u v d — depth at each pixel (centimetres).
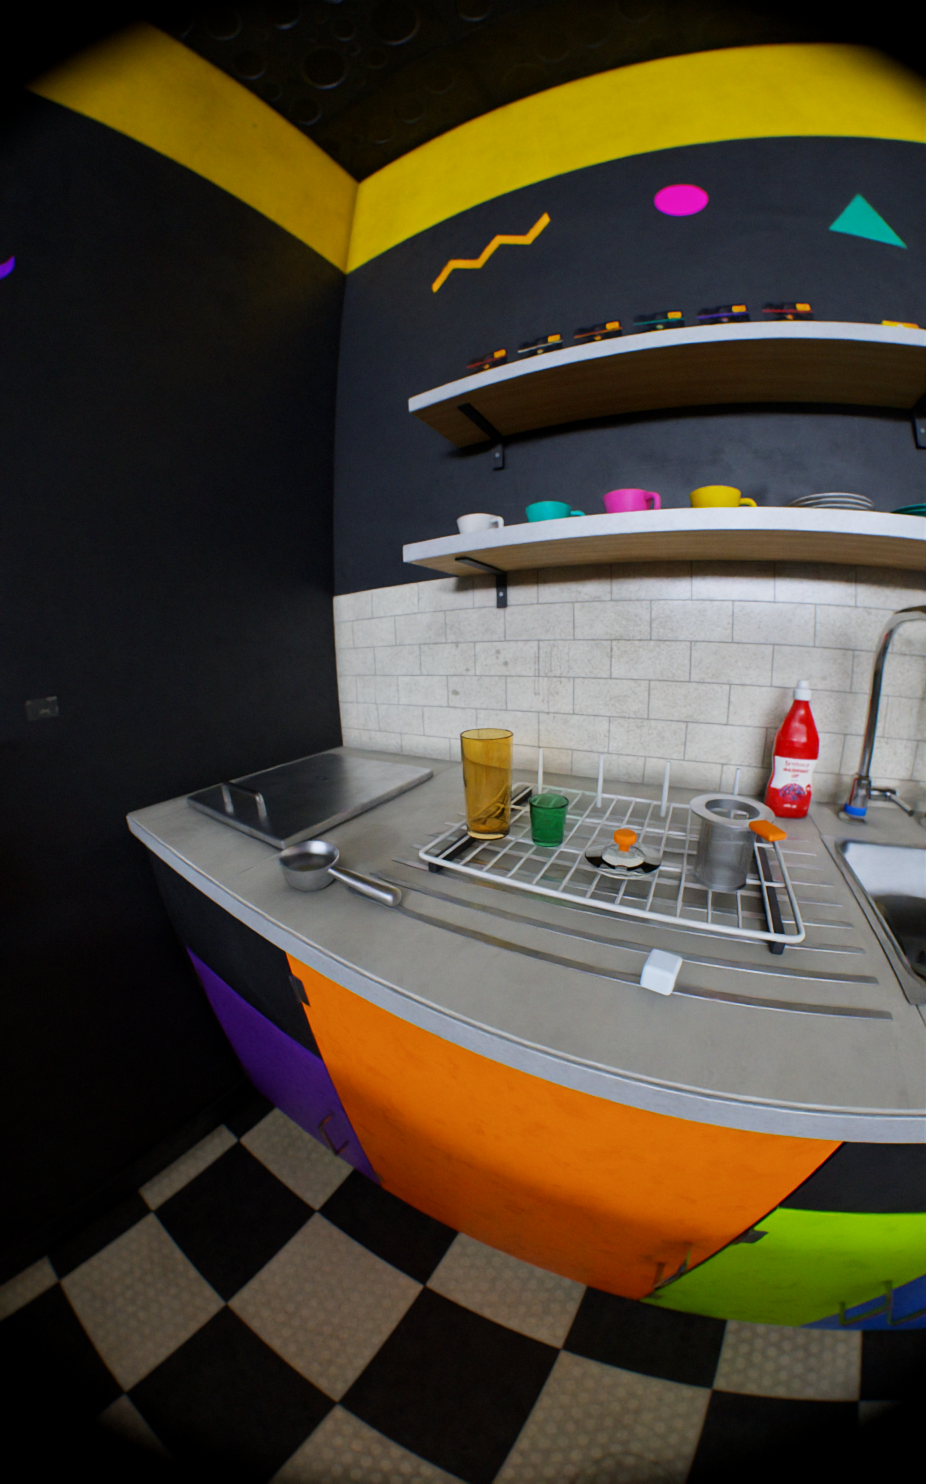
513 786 70.6
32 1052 38.0
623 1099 20.8
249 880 44.2
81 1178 36.2
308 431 88.0
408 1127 40.5
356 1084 43.5
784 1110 15.4
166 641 67.1
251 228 52.0
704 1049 21.2
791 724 53.3
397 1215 55.5
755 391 48.0
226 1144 65.6
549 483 73.3
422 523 88.7
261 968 47.4
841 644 54.0
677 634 67.9
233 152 35.4
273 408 77.2
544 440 71.5
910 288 27.1
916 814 49.0
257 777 78.4
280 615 91.3
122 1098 51.3
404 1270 42.9
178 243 40.6
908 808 40.9
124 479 52.8
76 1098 42.6
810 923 31.3
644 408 60.1
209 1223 44.3
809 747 51.8
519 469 75.4
